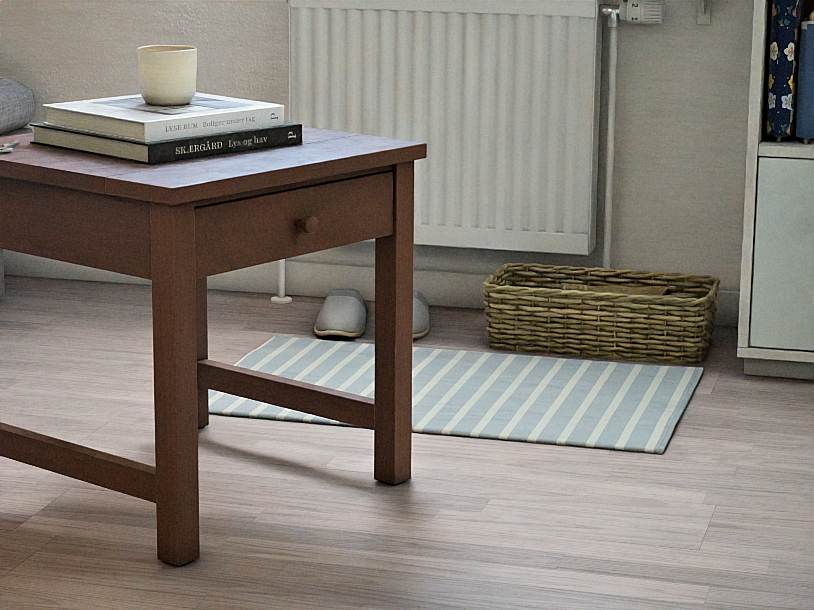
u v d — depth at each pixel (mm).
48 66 4159
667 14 3800
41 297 4076
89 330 3812
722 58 3790
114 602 2472
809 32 3383
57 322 3871
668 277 3779
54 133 2761
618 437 3144
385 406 2900
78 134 2724
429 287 4032
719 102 3810
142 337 3763
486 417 3244
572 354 3662
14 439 2770
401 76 3863
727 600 2497
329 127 3929
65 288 4158
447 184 3886
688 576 2577
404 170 2823
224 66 4057
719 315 3887
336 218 2732
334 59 3891
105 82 4133
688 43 3801
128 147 2654
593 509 2829
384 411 2903
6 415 3255
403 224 2840
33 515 2782
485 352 3650
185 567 2592
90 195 2580
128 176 2535
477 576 2570
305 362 3570
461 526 2755
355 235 2769
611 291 3758
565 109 3797
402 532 2729
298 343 3701
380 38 3859
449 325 3877
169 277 2504
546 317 3657
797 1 3396
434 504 2844
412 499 2864
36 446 2742
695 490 2915
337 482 2936
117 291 4136
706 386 3465
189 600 2481
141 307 3999
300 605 2468
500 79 3813
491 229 3882
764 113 3495
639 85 3843
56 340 3735
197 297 3136
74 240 2615
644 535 2726
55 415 3258
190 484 2581
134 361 3593
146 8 4074
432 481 2944
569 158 3811
